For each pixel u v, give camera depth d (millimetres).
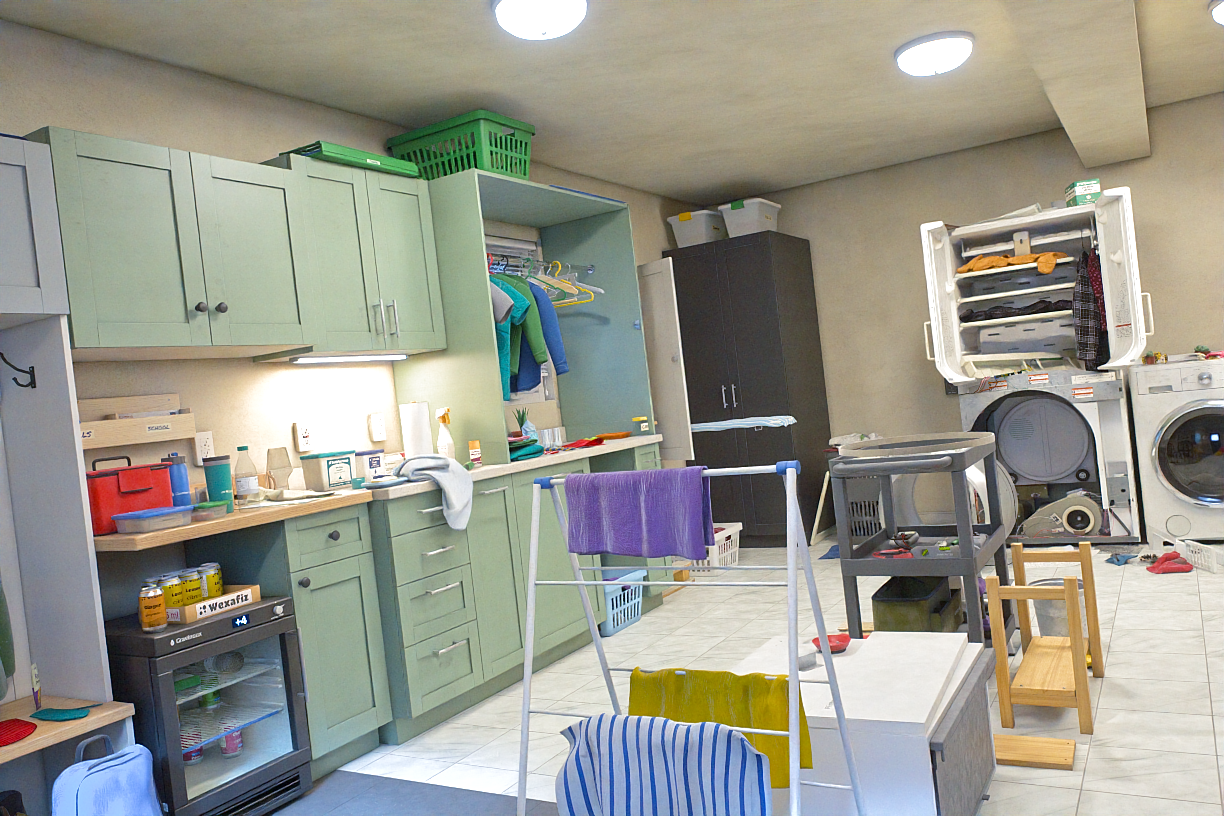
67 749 2703
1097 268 5136
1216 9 3952
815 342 6719
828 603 4641
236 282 3080
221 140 3525
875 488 5973
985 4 3691
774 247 6185
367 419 4027
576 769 1713
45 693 2743
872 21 3734
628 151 5303
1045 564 4937
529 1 3046
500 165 4084
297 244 3302
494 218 4865
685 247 6439
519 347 4280
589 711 3445
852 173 6600
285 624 2915
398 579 3276
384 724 3342
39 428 2663
